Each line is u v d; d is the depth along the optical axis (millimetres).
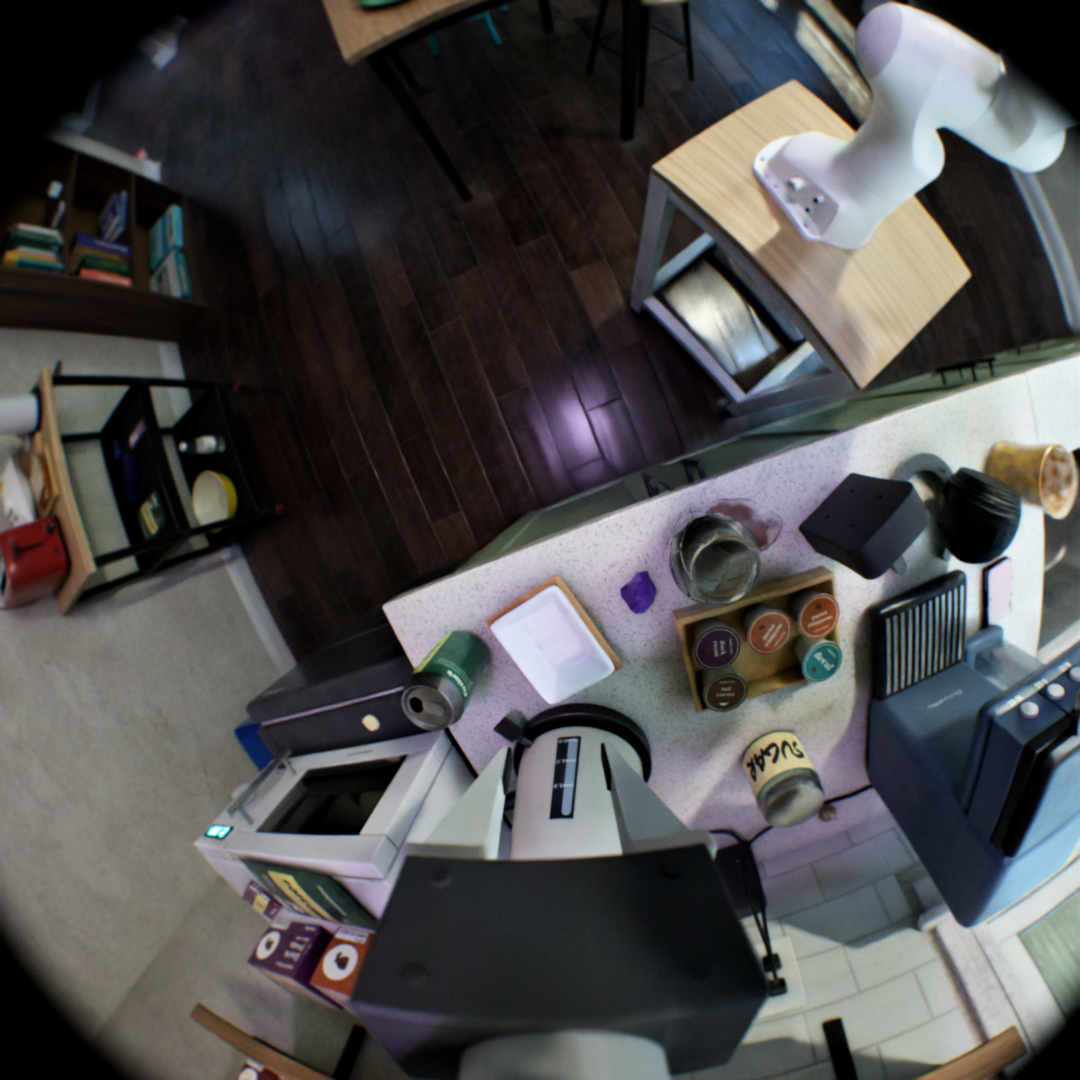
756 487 401
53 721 570
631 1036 56
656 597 444
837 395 1139
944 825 267
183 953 543
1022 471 291
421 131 683
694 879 98
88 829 544
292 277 1183
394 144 1004
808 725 471
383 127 977
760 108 384
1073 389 290
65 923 324
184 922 661
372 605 1518
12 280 349
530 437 1290
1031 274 813
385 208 1091
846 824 519
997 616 388
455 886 99
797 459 387
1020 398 318
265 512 1309
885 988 259
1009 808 175
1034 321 880
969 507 294
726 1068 257
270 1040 353
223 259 1163
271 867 360
